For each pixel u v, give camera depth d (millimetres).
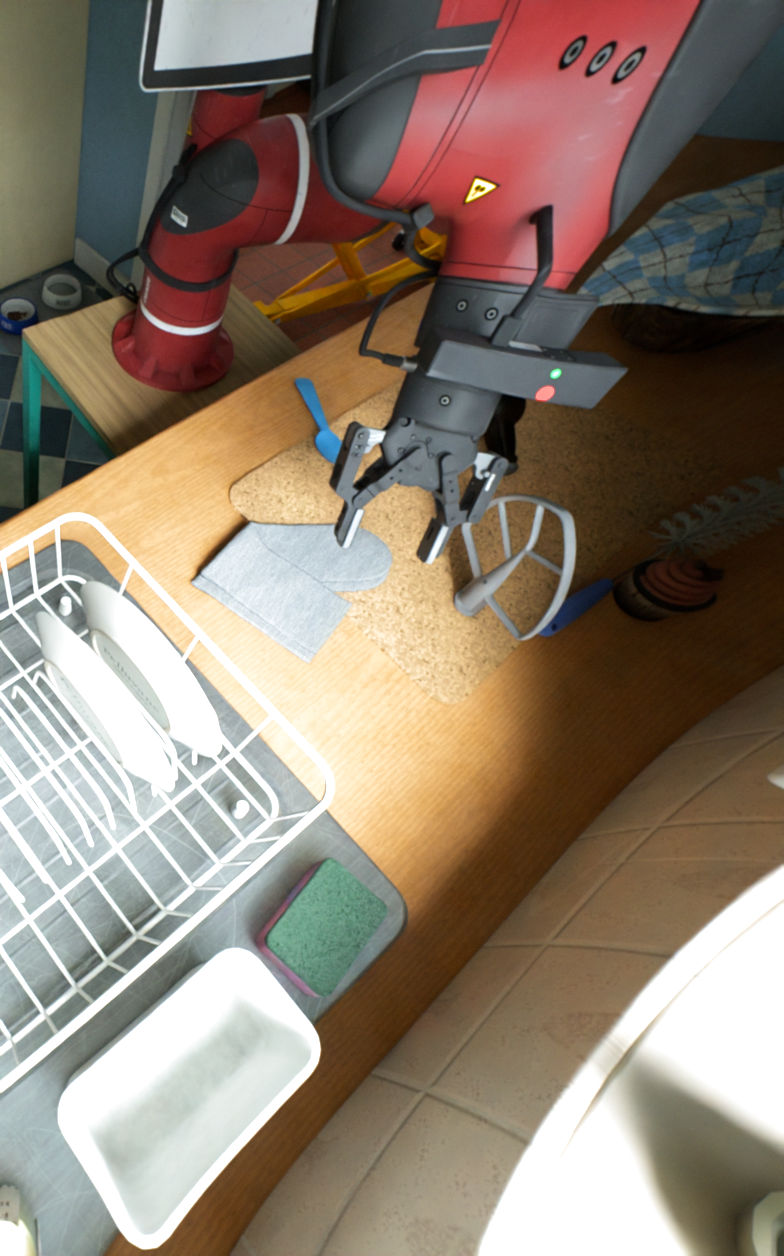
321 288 2267
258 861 481
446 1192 374
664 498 800
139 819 573
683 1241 361
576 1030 402
